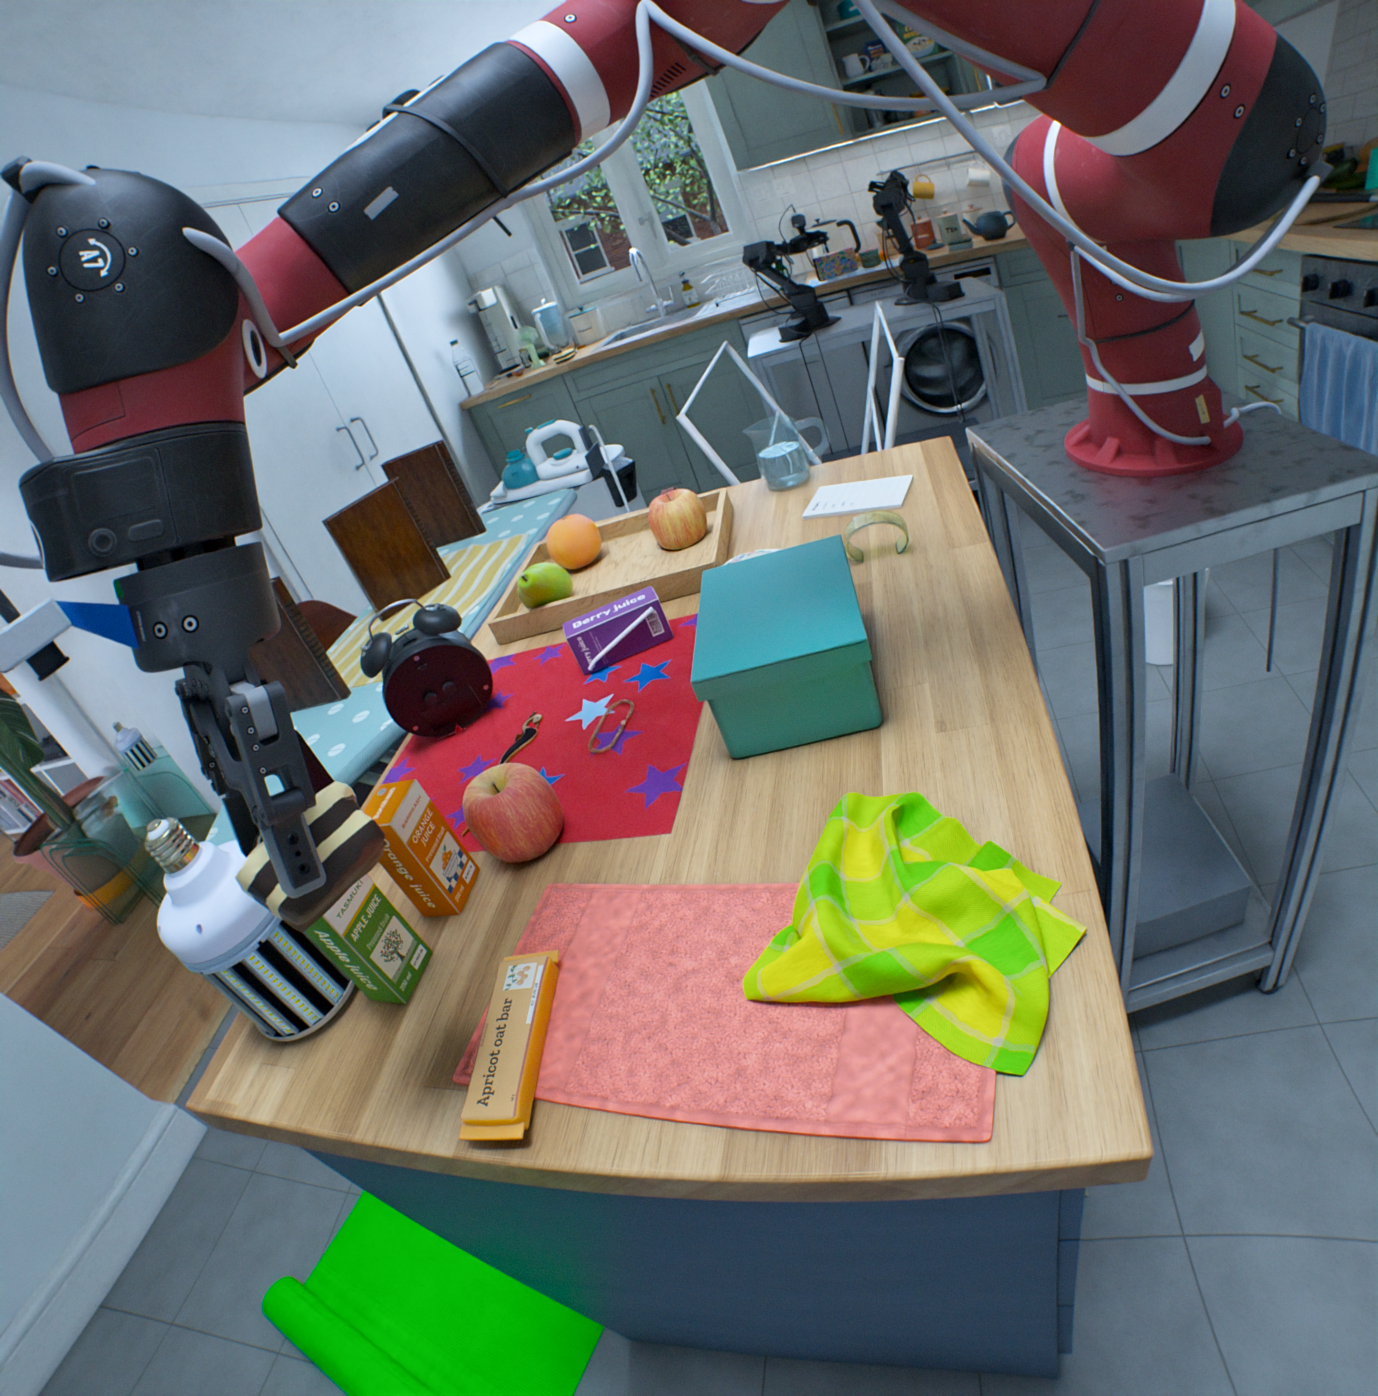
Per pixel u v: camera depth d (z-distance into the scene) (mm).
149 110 1860
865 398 3139
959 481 951
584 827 640
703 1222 509
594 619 836
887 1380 857
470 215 447
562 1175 398
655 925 524
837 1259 537
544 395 3352
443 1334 1063
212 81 1861
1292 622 1776
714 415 3308
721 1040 432
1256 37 384
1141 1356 793
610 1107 415
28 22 1377
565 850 625
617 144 397
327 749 993
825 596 639
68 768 3237
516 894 599
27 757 2044
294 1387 1054
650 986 482
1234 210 468
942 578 775
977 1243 479
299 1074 502
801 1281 599
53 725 2795
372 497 1259
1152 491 714
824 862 484
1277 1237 836
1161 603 1705
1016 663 627
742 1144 376
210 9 1546
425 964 562
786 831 563
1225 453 711
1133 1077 331
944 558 806
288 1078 501
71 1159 1291
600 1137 404
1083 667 1948
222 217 2096
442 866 591
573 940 535
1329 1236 820
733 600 686
